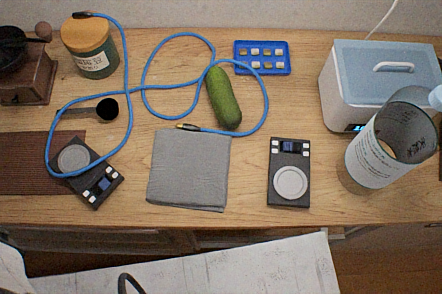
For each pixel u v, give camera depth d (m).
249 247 0.585
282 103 0.723
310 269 0.573
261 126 0.701
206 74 0.714
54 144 0.672
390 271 1.432
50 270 1.396
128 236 0.792
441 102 0.395
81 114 0.701
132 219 0.624
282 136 0.694
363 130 0.546
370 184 0.580
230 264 0.574
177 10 0.741
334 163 0.675
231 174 0.662
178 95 0.723
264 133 0.696
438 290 1.402
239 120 0.668
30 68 0.651
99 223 0.619
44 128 0.687
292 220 0.631
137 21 0.769
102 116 0.692
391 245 1.308
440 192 0.657
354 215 0.637
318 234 0.596
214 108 0.680
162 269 0.567
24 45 0.606
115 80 0.734
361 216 0.636
